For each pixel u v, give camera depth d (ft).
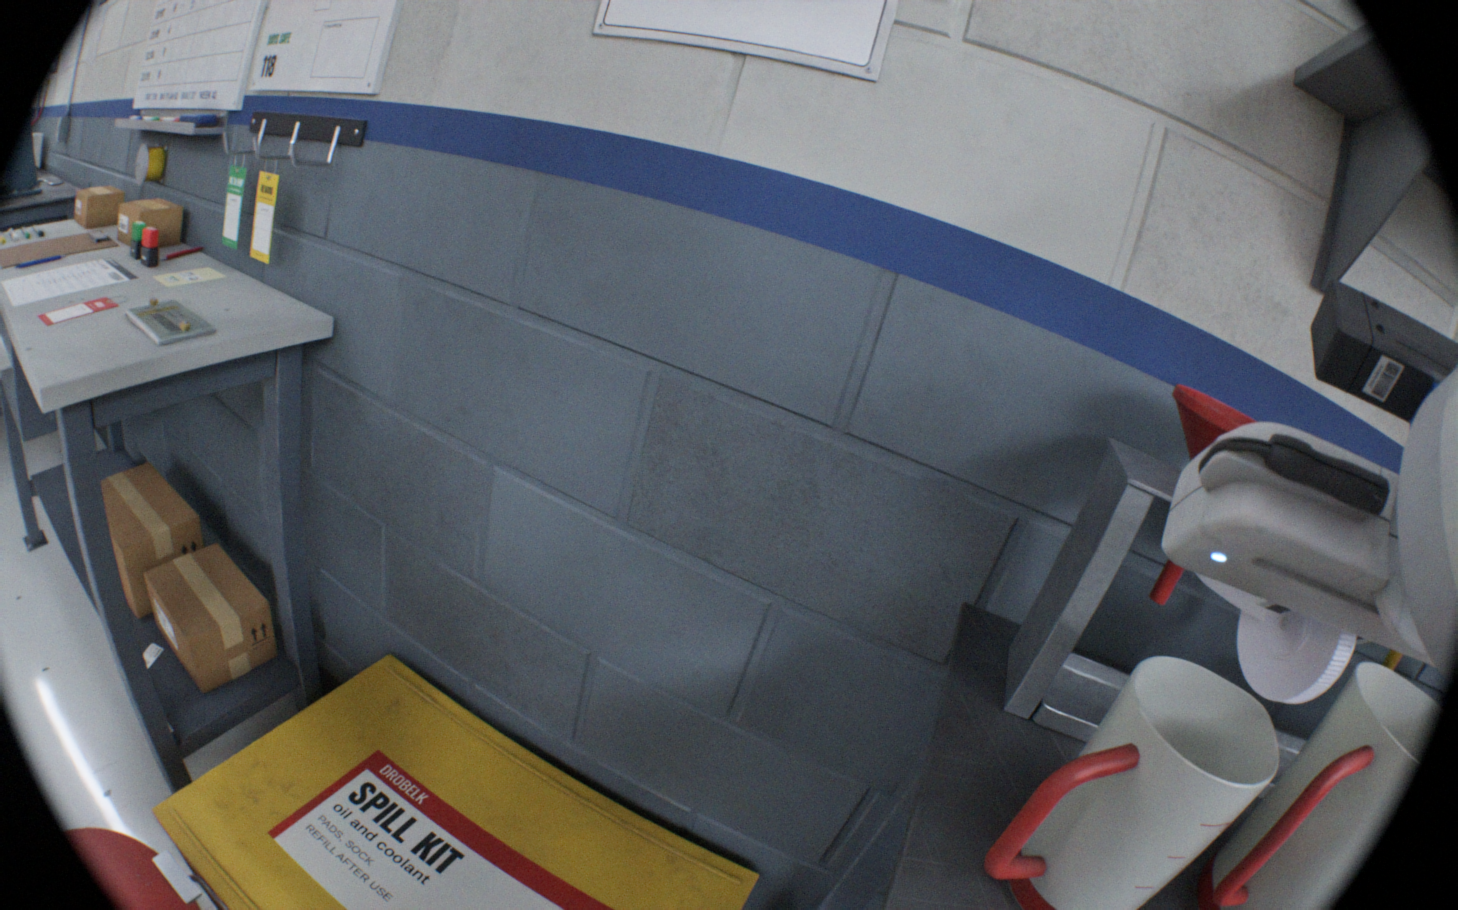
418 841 2.406
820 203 2.029
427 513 3.085
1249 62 1.347
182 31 3.237
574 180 2.334
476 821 2.625
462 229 2.586
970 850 1.149
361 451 3.192
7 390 2.926
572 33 2.181
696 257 2.234
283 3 2.700
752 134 2.050
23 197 4.082
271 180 2.826
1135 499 1.353
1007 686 1.683
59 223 3.438
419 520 3.124
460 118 2.459
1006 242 1.842
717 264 2.213
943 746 1.443
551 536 2.791
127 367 1.940
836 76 1.896
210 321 2.528
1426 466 0.313
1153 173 1.610
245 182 3.184
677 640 2.675
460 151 2.497
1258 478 0.491
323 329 2.949
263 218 2.915
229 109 3.075
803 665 2.478
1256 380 1.609
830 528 2.296
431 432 2.948
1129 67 1.532
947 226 1.899
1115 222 1.691
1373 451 1.449
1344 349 0.498
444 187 2.573
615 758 3.028
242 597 3.398
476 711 3.374
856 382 2.149
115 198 3.606
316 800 2.369
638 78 2.138
